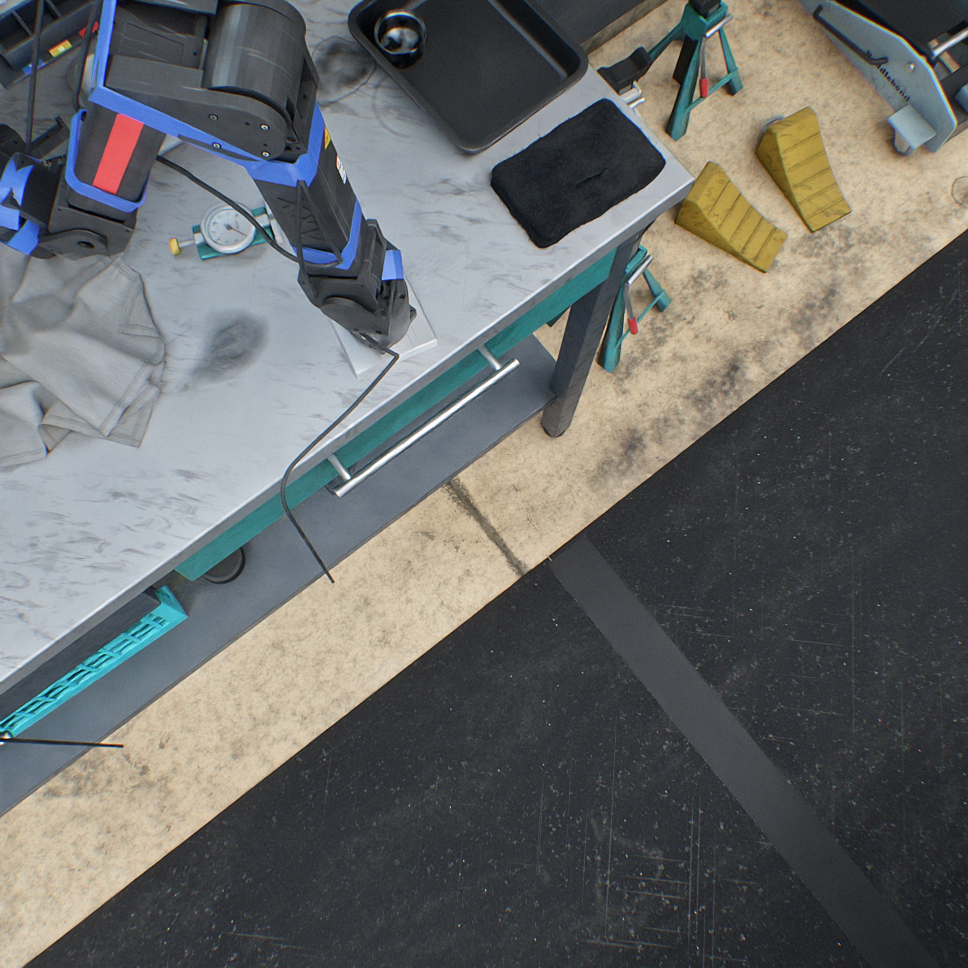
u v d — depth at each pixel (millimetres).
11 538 978
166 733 1787
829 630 1851
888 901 1738
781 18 2177
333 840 1745
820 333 1998
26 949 1697
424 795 1766
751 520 1899
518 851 1746
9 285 1028
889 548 1891
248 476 997
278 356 1028
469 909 1722
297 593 1671
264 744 1786
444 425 1727
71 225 833
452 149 1091
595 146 1067
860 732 1807
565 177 1055
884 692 1825
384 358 1012
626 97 1852
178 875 1726
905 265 2038
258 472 999
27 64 1101
